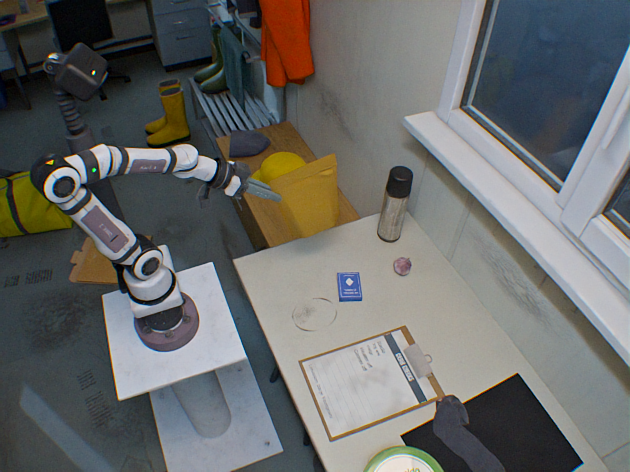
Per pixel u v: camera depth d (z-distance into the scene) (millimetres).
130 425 1722
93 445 1655
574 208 842
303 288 1311
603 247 799
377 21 1337
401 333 1207
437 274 1351
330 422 1039
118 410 1763
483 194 1001
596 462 954
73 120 777
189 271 1308
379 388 1099
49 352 1928
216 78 2767
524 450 983
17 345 1941
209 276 1297
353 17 1461
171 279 1040
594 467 946
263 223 1888
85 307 2103
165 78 3641
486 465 960
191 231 2456
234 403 1790
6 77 3566
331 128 1927
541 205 953
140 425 1725
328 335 1207
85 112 3297
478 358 1159
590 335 919
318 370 1131
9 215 2259
